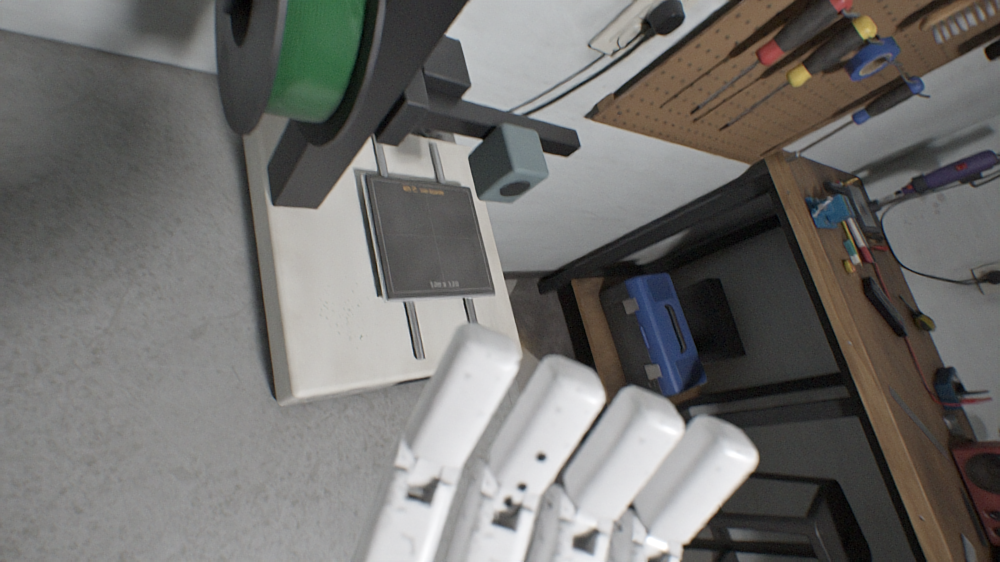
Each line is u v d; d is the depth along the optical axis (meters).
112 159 0.403
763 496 1.769
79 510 0.324
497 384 0.092
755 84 0.741
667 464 0.112
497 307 0.528
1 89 0.372
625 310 1.588
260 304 0.438
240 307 0.427
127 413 0.356
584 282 1.658
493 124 0.376
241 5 0.258
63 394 0.338
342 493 0.428
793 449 1.683
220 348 0.407
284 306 0.390
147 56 0.448
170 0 0.401
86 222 0.378
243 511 0.380
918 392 1.116
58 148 0.383
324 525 0.411
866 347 0.988
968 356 1.330
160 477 0.356
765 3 0.560
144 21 0.413
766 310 1.726
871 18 0.644
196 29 0.433
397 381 0.438
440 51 0.344
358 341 0.418
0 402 0.318
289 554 0.389
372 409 0.470
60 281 0.357
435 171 0.537
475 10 0.491
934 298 1.377
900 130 1.187
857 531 1.279
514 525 0.106
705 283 1.706
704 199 1.348
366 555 0.095
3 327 0.330
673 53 0.646
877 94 0.890
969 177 1.183
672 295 1.634
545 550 0.108
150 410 0.365
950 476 1.056
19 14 0.381
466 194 0.528
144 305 0.384
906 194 1.286
